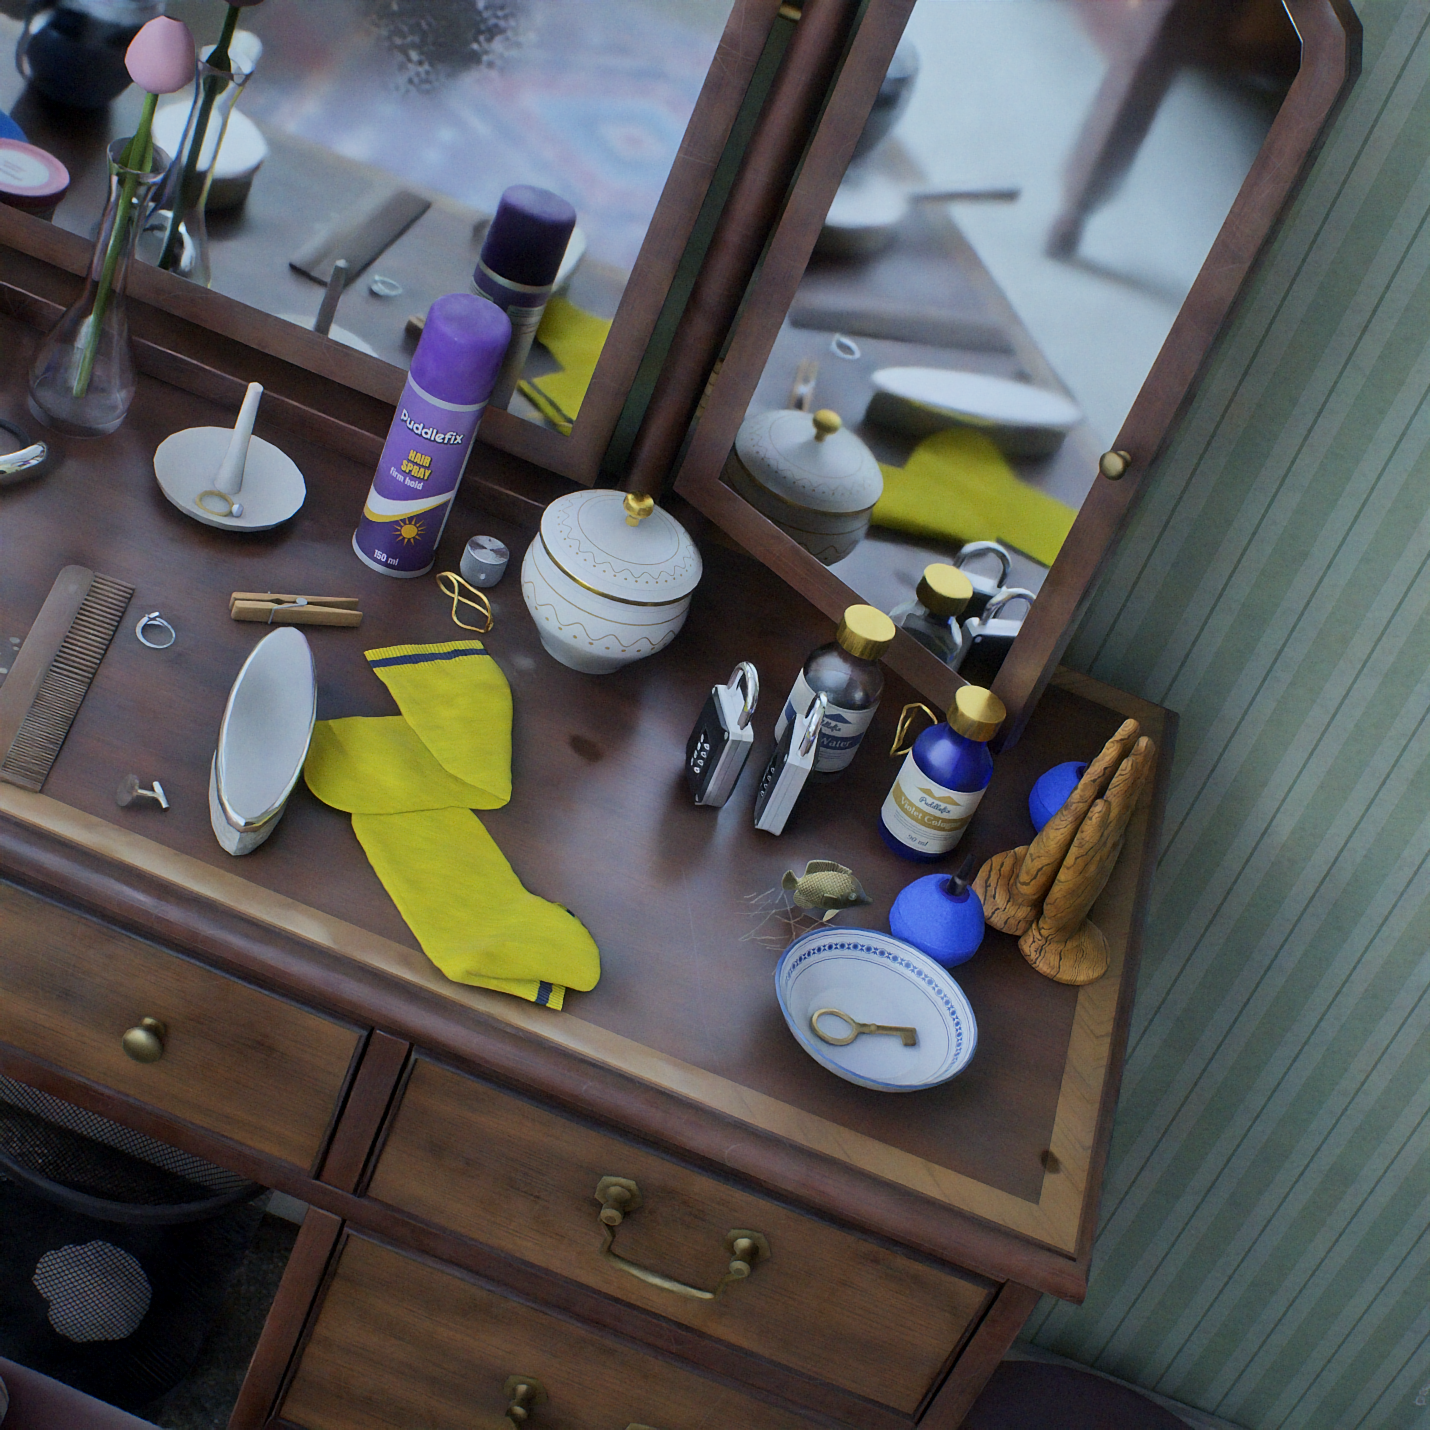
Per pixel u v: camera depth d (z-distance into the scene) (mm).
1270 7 1453
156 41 1605
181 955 1532
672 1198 1561
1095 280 1567
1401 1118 2101
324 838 1567
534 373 1759
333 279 1751
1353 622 1884
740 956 1605
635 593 1680
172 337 1803
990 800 1772
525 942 1534
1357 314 1766
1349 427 1809
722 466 1764
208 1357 2239
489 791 1622
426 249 1730
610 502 1717
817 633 1835
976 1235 1518
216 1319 2267
